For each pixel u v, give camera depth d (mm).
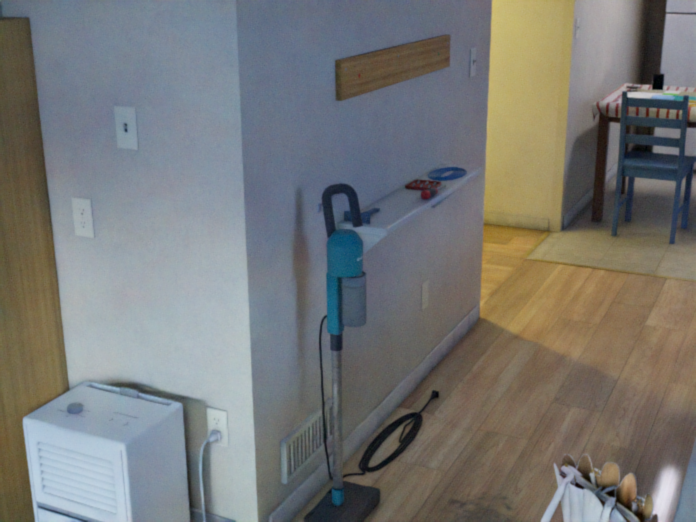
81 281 2763
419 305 3724
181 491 2618
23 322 2694
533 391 3742
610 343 4190
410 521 2899
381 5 3035
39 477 2532
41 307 2753
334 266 2616
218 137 2410
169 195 2531
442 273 3926
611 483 2692
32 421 2482
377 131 3136
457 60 3752
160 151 2503
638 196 6656
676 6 7004
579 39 5643
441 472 3168
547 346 4163
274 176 2555
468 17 3803
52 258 2767
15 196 2604
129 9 2418
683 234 5770
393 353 3535
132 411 2523
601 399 3672
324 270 2910
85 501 2484
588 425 3473
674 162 5625
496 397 3694
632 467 3190
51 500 2537
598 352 4098
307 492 2983
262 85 2438
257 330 2581
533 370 3928
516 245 5579
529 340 4228
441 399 3680
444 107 3687
